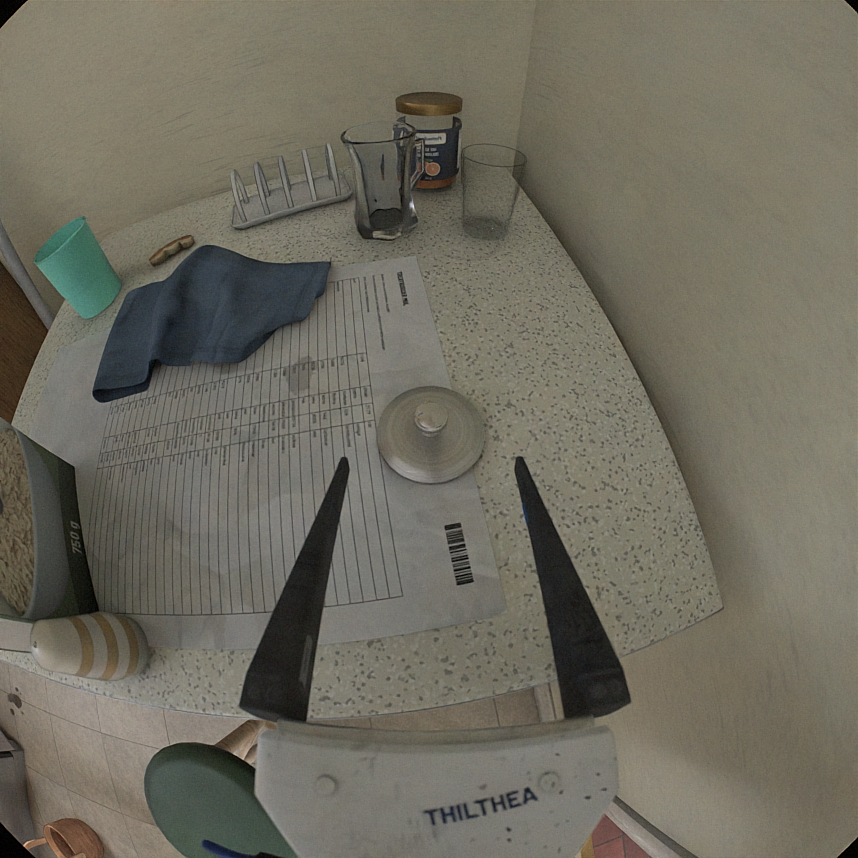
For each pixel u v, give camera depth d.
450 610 0.185
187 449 0.225
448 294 0.296
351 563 0.196
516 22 0.283
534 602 0.187
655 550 0.200
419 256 0.320
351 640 0.175
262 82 0.308
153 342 0.233
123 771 0.513
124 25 0.154
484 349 0.269
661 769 0.260
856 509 0.111
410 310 0.285
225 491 0.212
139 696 0.144
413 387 0.251
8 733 0.404
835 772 0.064
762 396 0.181
